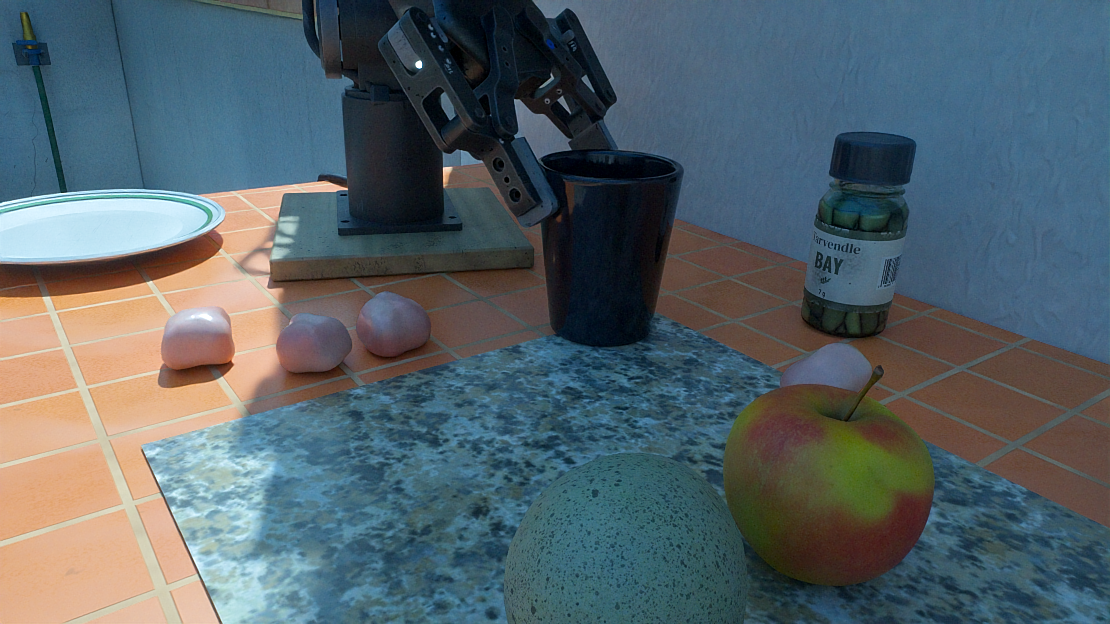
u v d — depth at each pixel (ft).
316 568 0.811
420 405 1.122
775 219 1.824
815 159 1.708
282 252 1.578
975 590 0.813
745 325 1.432
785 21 1.702
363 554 0.832
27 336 1.305
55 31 7.552
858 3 1.562
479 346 1.318
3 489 0.929
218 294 1.495
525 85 1.341
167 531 0.866
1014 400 1.201
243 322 1.380
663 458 0.690
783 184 1.787
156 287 1.518
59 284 1.518
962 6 1.410
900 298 1.580
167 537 0.857
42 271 1.578
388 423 1.075
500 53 1.234
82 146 7.963
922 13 1.467
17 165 7.711
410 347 1.273
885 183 1.289
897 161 1.280
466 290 1.552
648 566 0.569
